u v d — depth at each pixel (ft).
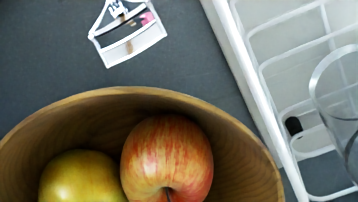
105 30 0.836
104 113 1.201
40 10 1.123
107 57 0.847
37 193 1.251
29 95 1.250
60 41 1.169
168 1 1.126
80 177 1.078
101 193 1.075
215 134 1.202
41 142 1.153
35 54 1.185
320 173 1.450
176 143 1.040
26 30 1.149
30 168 1.189
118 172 1.153
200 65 1.225
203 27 1.167
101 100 1.089
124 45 0.837
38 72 1.213
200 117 1.155
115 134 1.281
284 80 1.239
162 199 1.091
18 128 0.969
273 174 1.078
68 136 1.221
